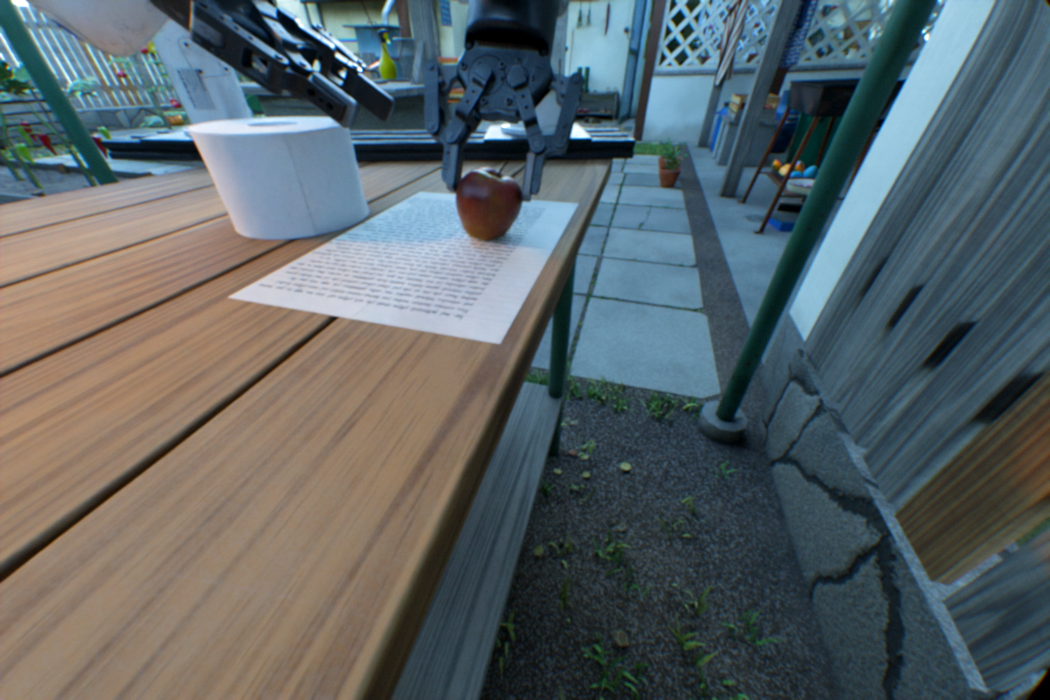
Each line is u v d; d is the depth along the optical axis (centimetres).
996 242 52.8
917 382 62.4
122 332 25.2
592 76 697.7
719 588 79.7
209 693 10.8
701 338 150.1
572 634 73.6
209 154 34.8
